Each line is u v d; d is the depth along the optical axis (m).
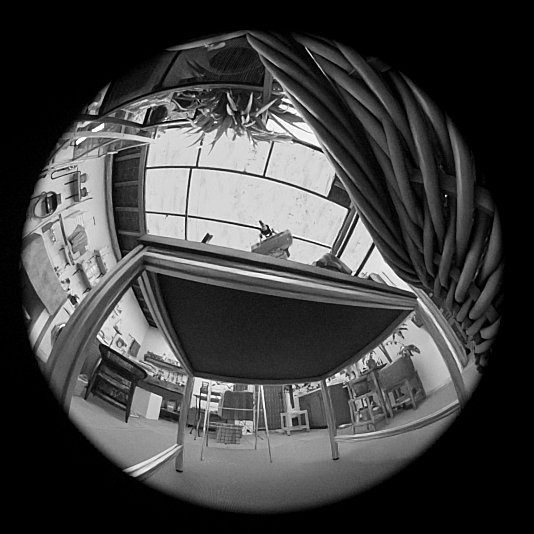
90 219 1.011
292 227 1.957
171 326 0.411
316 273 0.309
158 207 1.655
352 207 1.704
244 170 1.495
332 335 0.482
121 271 0.171
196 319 0.396
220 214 1.816
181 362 0.575
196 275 0.256
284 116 0.391
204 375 0.751
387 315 0.450
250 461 0.460
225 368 0.670
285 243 0.665
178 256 0.256
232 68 0.124
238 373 0.726
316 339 0.488
